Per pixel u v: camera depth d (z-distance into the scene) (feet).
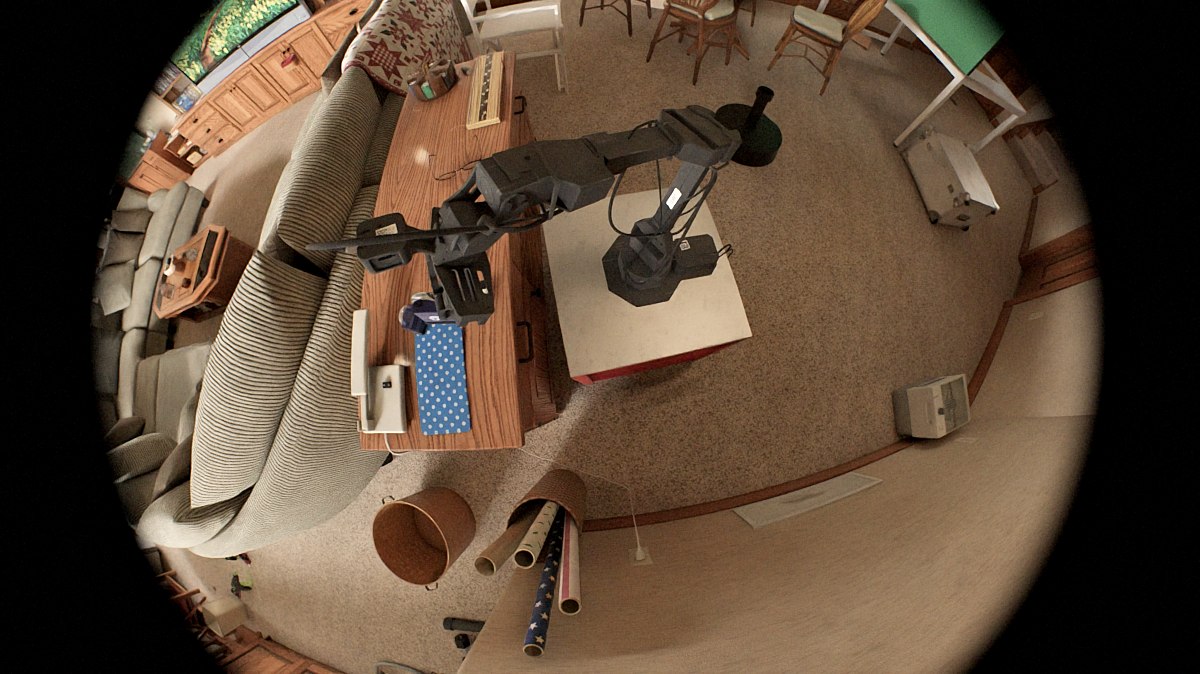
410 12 2.976
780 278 4.569
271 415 1.912
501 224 0.835
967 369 4.056
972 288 4.431
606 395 4.272
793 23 4.437
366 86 2.410
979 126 5.859
